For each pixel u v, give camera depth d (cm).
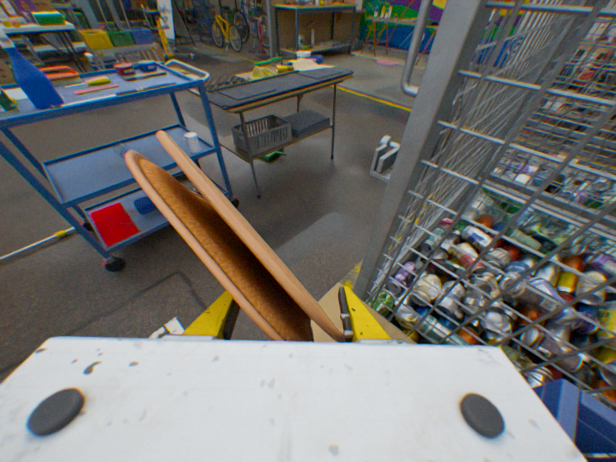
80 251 154.9
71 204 111.3
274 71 196.3
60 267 146.2
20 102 100.2
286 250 160.1
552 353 64.7
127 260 151.1
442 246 97.7
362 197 201.5
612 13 16.6
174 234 167.2
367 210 190.3
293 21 513.8
